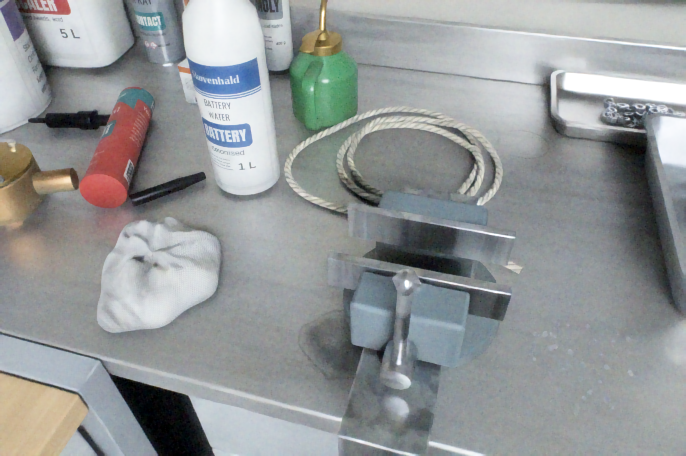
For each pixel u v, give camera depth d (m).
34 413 0.426
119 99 0.701
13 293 0.518
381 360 0.361
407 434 0.323
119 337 0.479
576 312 0.494
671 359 0.456
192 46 0.502
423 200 0.407
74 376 0.450
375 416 0.332
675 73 0.746
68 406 0.431
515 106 0.766
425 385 0.347
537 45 0.771
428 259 0.423
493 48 0.791
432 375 0.352
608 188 0.627
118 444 0.514
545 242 0.562
